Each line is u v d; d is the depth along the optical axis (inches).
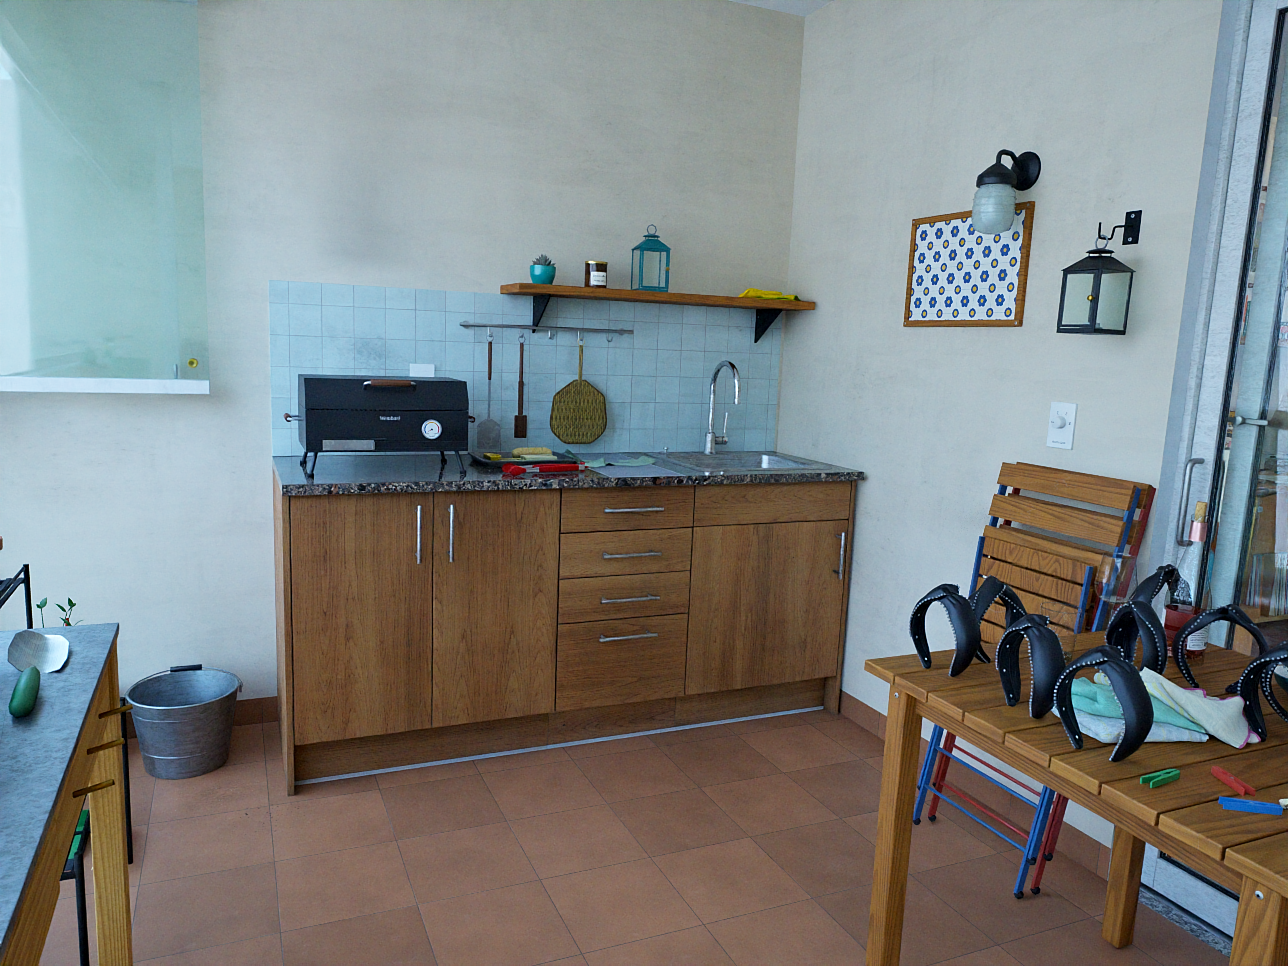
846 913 86.80
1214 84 82.01
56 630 54.65
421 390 106.58
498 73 121.95
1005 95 103.43
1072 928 85.94
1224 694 65.80
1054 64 97.25
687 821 102.36
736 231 139.55
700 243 137.50
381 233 119.33
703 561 120.93
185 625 117.52
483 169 123.17
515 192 125.35
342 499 101.29
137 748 114.43
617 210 131.53
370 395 104.04
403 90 117.61
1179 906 90.00
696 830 100.54
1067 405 96.56
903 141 119.10
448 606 108.07
